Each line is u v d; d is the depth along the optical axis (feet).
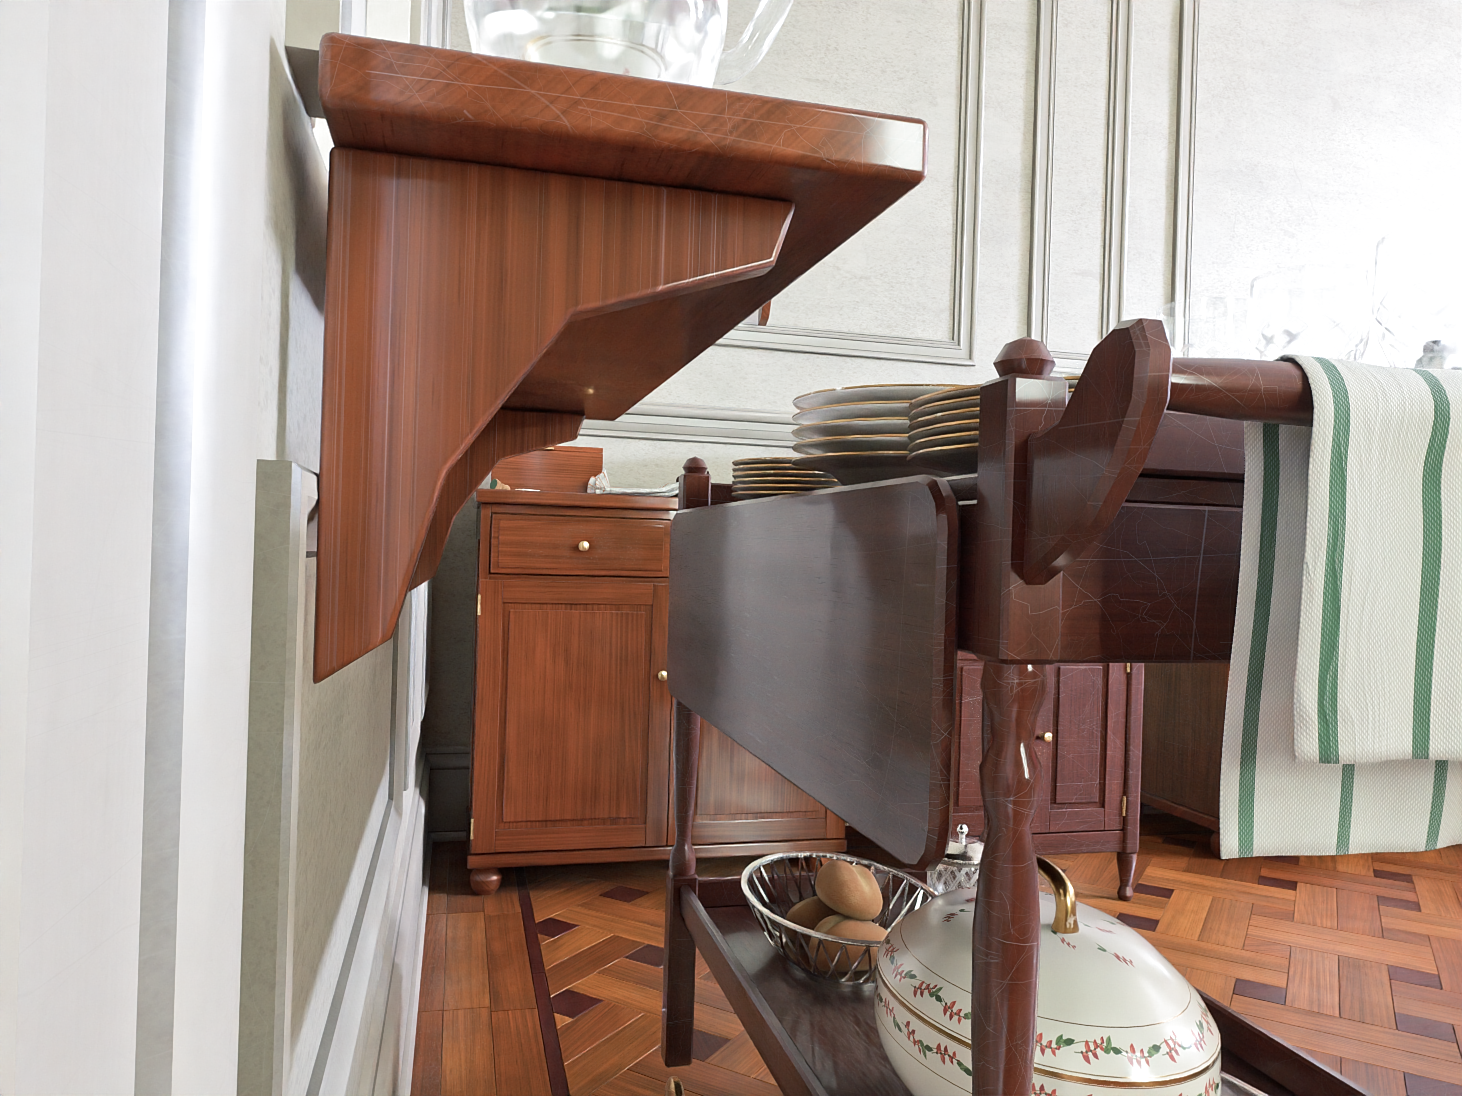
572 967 5.685
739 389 8.671
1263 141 9.971
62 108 0.455
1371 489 1.495
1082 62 9.467
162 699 0.594
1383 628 1.501
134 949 0.580
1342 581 1.475
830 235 1.690
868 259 8.954
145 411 0.571
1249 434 1.604
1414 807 1.689
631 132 1.329
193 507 0.607
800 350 8.752
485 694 6.700
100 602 0.515
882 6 8.969
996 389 1.704
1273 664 1.616
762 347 8.669
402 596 1.386
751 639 2.885
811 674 2.390
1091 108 9.495
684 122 1.345
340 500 1.363
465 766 8.064
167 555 0.594
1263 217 9.977
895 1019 2.410
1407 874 7.923
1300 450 1.625
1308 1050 4.978
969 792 6.785
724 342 8.577
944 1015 2.261
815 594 2.380
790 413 8.730
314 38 1.323
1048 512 1.590
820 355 8.850
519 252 1.419
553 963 5.731
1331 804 1.638
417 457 1.387
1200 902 7.112
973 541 1.826
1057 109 9.406
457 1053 4.688
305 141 1.503
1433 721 1.532
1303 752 1.474
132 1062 0.582
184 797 0.607
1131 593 1.753
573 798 6.854
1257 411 1.489
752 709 2.854
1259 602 1.607
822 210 1.568
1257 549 1.607
